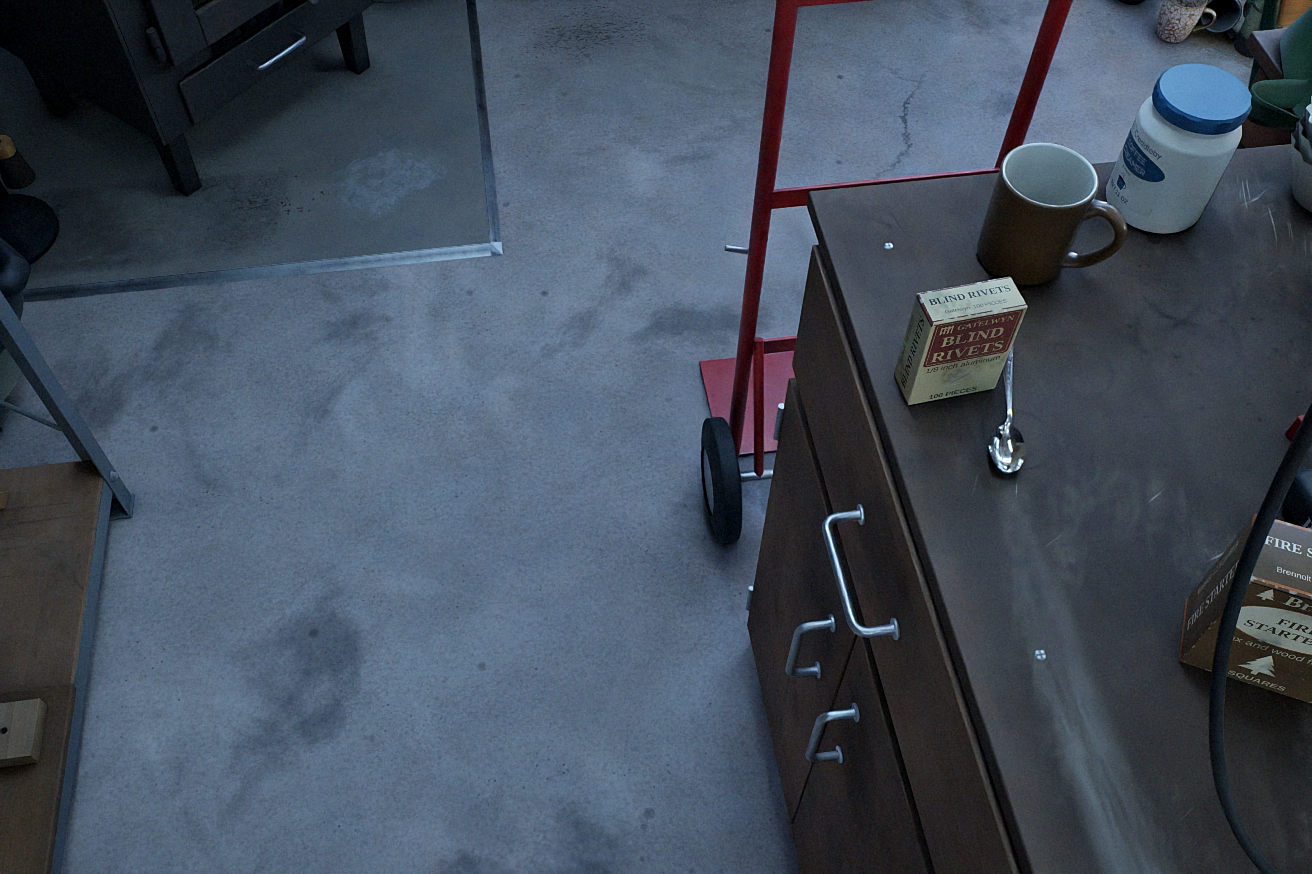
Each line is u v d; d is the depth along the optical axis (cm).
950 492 90.1
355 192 236.9
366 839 163.5
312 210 233.9
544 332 217.3
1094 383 96.4
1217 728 62.4
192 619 182.9
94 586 176.1
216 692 176.0
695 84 259.2
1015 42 268.6
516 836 163.9
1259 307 101.4
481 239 229.5
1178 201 102.9
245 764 169.6
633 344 215.8
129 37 203.2
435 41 265.6
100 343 215.2
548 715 174.2
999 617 84.0
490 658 179.4
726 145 247.6
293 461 200.3
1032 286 102.6
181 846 162.8
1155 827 75.4
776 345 176.4
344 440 202.9
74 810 165.6
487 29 270.2
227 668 178.2
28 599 171.4
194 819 165.0
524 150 246.3
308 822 164.8
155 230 230.4
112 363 212.5
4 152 217.9
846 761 118.5
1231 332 99.7
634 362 213.3
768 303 221.8
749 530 192.9
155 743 171.3
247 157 242.8
